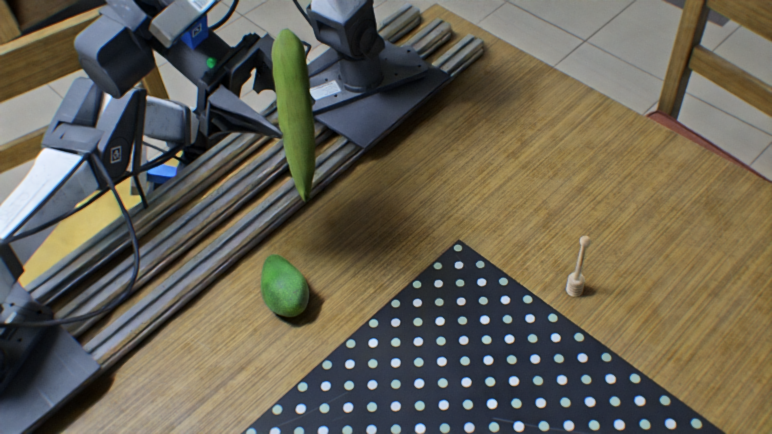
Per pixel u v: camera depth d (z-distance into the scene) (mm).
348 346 983
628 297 1001
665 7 2536
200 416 940
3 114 2435
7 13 2436
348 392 944
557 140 1177
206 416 939
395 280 1041
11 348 963
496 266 1042
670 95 1567
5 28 2456
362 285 1039
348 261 1065
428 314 1004
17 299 1007
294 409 936
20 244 929
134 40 811
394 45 1283
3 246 896
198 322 1022
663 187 1107
